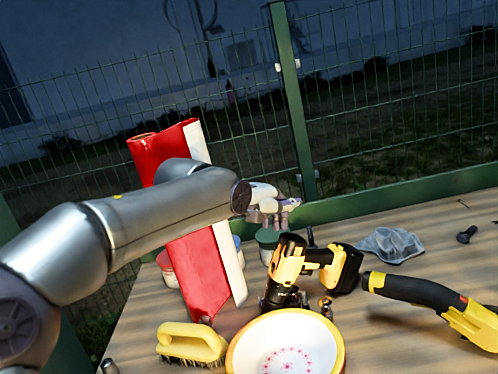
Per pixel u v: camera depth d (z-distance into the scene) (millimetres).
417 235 981
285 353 715
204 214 419
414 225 1027
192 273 806
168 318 898
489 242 889
